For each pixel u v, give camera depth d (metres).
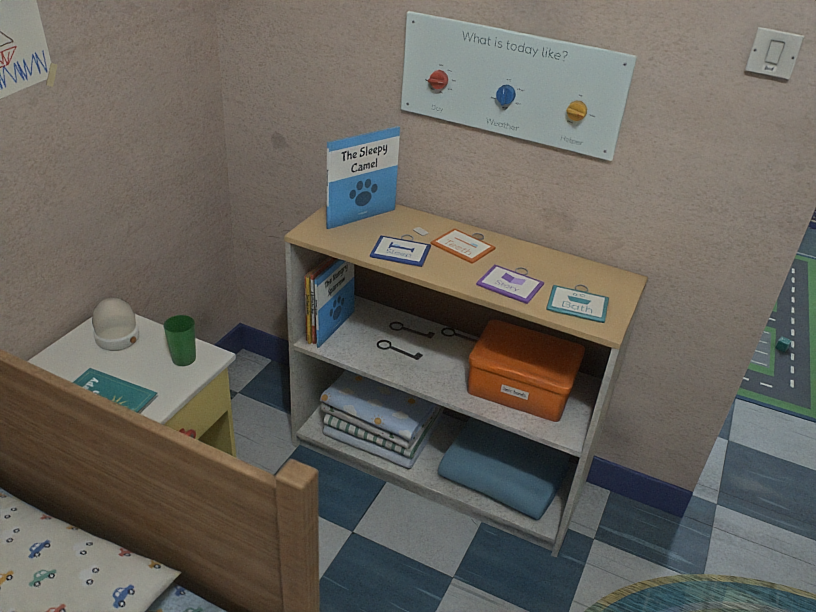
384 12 1.752
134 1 1.694
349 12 1.792
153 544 1.391
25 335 1.706
